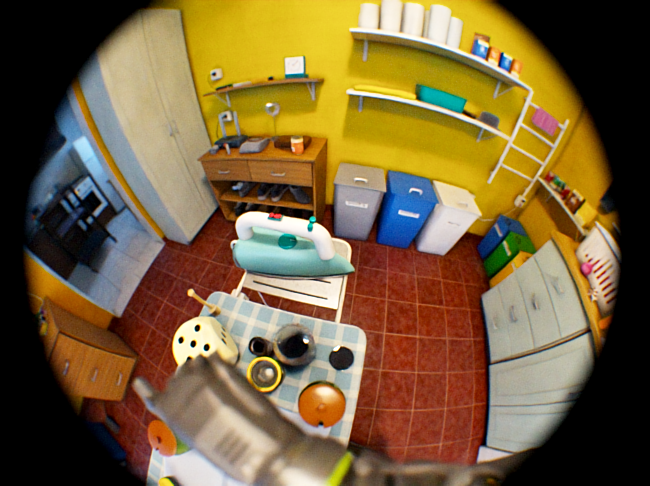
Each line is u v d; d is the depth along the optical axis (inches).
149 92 25.71
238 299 14.56
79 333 17.08
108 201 69.69
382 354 40.39
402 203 46.87
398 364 38.40
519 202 42.06
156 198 42.50
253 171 46.09
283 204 56.54
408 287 52.22
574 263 14.91
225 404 2.79
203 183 59.52
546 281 21.69
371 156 52.26
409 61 28.18
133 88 20.80
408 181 49.02
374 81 34.74
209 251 60.12
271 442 2.37
